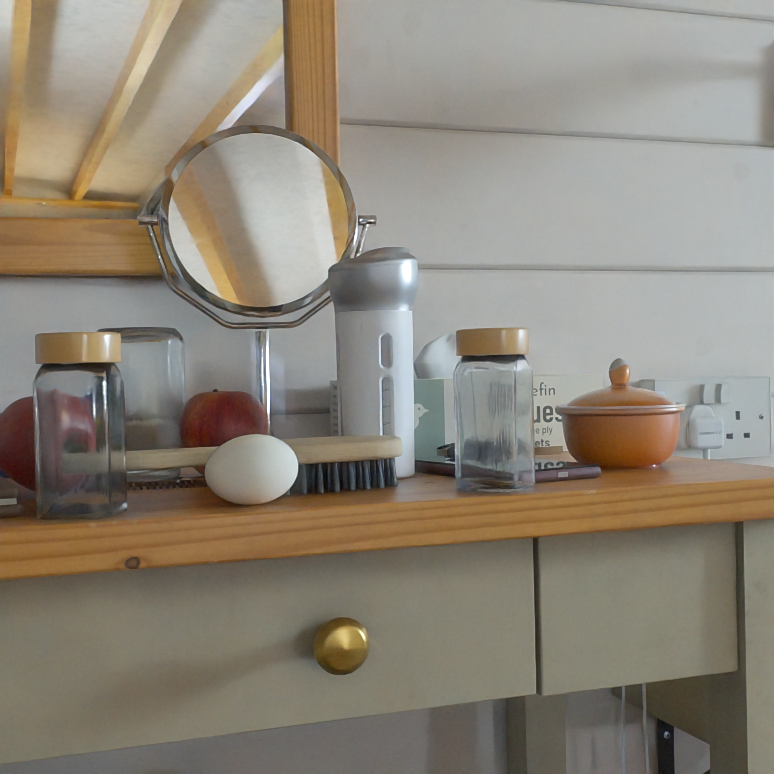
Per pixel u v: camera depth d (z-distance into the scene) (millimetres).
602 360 1186
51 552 597
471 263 1135
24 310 992
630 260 1197
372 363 793
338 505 654
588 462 848
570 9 1171
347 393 802
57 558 598
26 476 720
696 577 766
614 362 864
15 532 591
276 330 1068
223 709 658
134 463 677
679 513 727
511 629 720
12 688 619
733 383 1202
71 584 629
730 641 776
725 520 739
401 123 1111
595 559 740
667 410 826
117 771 1021
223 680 658
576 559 735
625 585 748
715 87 1231
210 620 655
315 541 645
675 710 1076
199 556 623
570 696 1176
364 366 794
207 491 748
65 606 628
